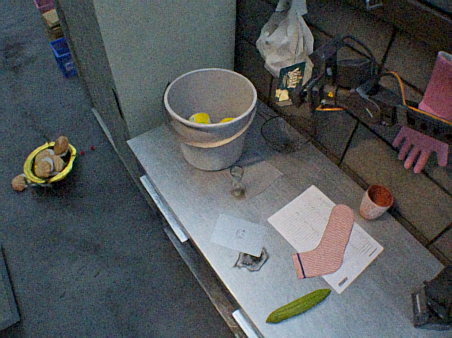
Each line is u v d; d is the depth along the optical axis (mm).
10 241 1739
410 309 760
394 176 903
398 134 756
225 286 829
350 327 742
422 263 841
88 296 1552
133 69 1069
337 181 1034
